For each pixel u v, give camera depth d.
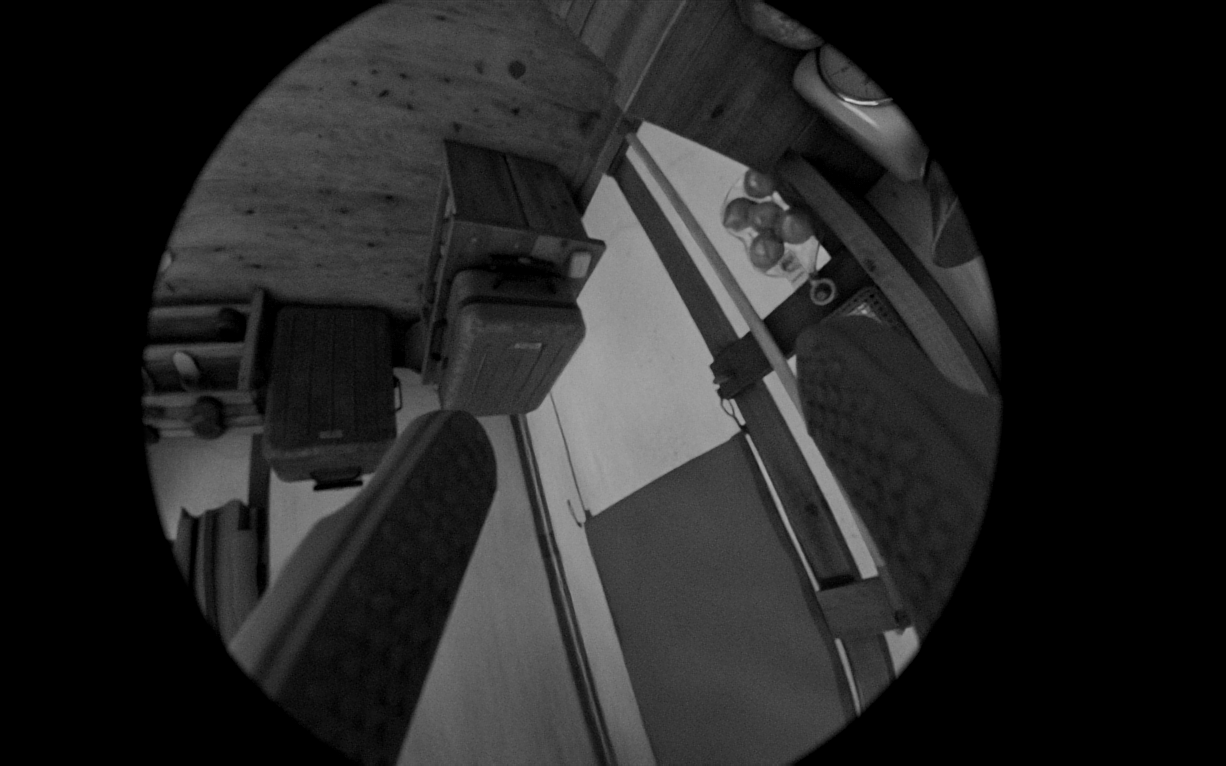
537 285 1.007
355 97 0.890
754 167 0.422
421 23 0.784
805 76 0.304
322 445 1.185
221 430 1.191
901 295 0.340
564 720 1.343
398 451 0.063
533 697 1.351
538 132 1.140
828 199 0.397
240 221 1.058
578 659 1.490
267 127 0.858
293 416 1.189
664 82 0.312
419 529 0.056
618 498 1.224
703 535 0.895
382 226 1.268
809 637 0.644
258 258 1.197
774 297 0.729
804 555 0.670
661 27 0.276
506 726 1.259
